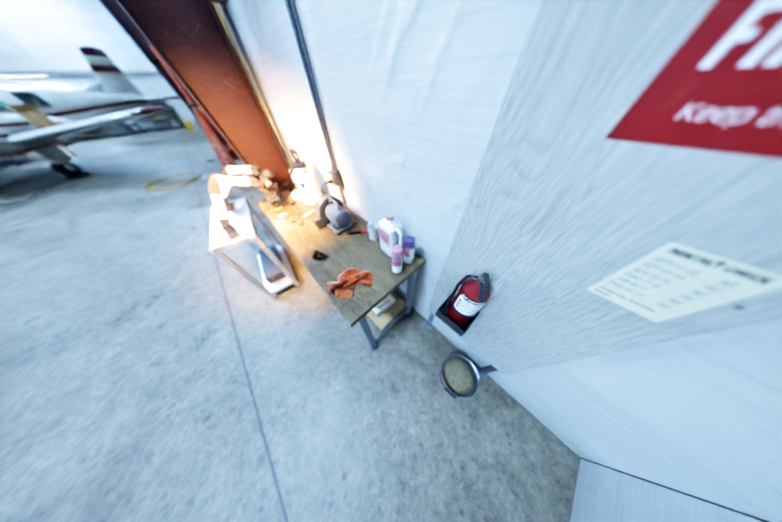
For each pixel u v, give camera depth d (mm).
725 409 460
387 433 1168
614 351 547
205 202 3595
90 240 2794
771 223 272
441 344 1547
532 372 961
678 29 247
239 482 1043
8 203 3849
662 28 254
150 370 1474
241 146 1636
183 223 3061
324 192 1773
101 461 1119
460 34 442
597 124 340
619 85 302
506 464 1060
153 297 1990
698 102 263
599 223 414
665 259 370
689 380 481
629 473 841
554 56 334
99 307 1920
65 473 1088
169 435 1194
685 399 512
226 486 1034
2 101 4378
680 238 342
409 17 500
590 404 784
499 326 890
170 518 963
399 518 941
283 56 1062
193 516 965
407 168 817
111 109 6242
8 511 995
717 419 484
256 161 1771
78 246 2694
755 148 252
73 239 2827
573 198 424
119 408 1303
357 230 1305
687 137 283
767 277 298
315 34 787
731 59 234
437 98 561
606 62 299
